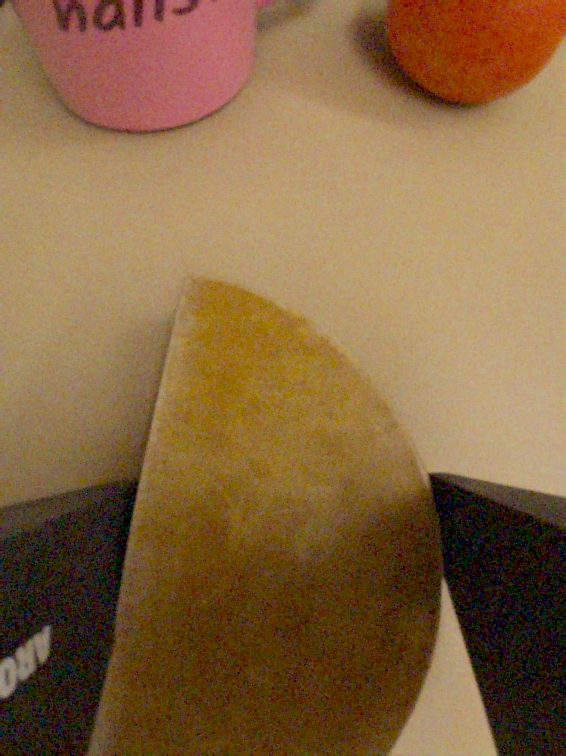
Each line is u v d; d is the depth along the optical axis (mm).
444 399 128
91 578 72
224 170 141
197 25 109
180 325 96
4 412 118
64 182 136
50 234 131
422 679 86
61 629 60
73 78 118
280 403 94
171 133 143
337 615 86
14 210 132
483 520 75
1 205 132
